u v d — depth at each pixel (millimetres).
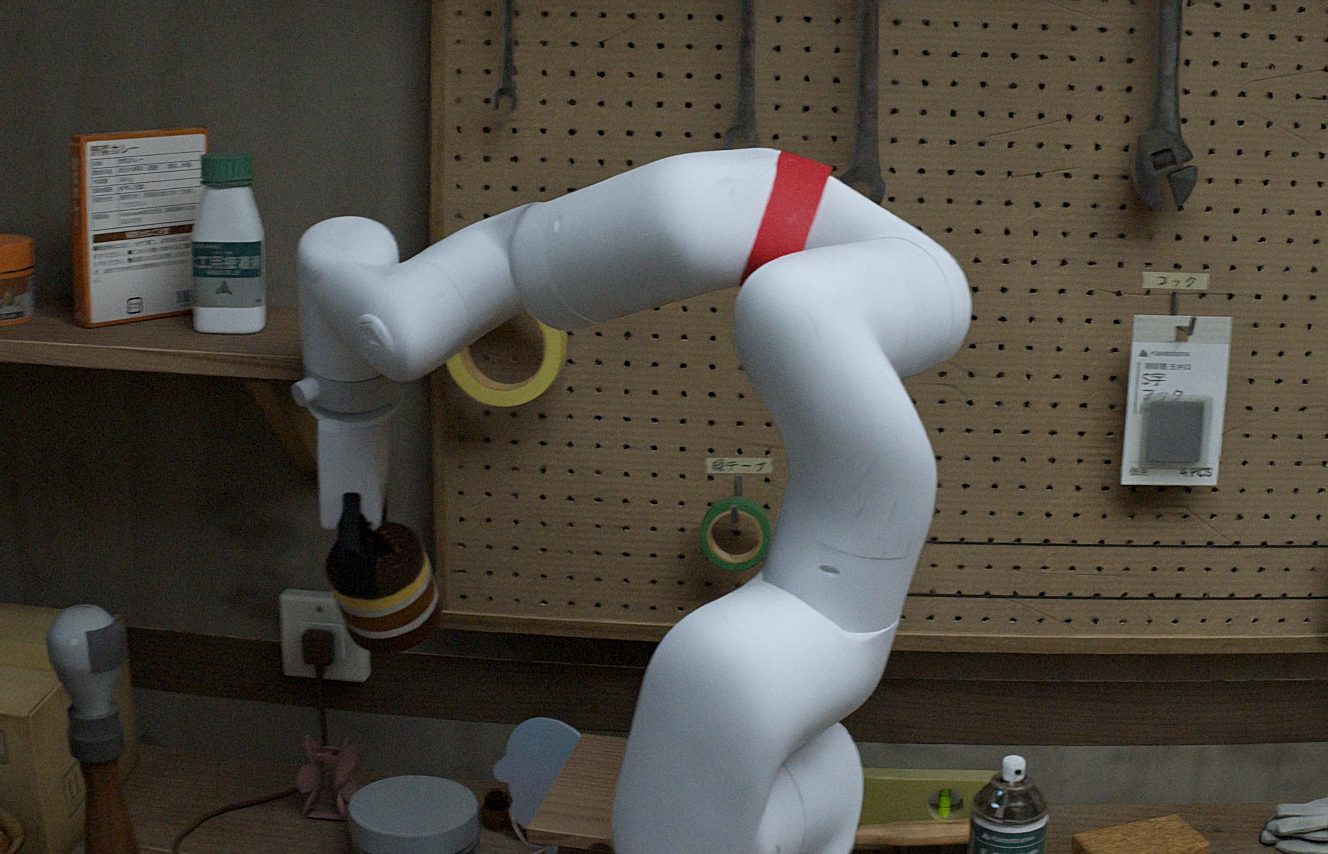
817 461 864
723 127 1379
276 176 1437
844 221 998
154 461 1478
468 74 1382
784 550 901
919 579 1423
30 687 1271
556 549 1434
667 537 1428
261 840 1349
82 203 1300
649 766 872
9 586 1504
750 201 960
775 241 961
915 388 1400
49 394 1475
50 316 1360
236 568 1488
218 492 1479
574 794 1119
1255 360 1384
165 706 1512
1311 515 1400
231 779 1459
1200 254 1375
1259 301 1378
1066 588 1418
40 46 1431
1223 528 1405
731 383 1407
